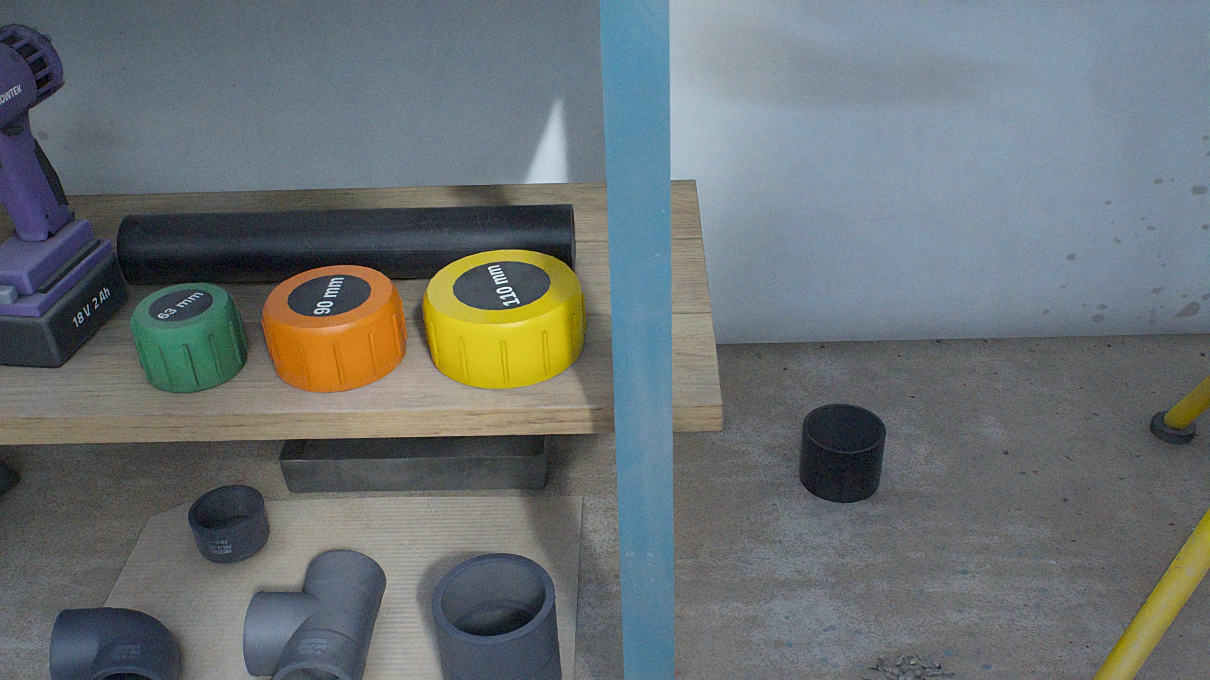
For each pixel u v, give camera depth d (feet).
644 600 2.826
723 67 4.292
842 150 4.470
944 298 4.833
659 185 2.301
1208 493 4.044
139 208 3.825
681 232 3.546
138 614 3.409
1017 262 4.734
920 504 4.047
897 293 4.822
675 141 4.457
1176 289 4.795
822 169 4.515
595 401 2.802
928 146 4.456
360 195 3.853
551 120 4.416
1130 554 3.802
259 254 3.242
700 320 3.104
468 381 2.862
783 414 4.523
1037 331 4.918
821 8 4.165
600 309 3.171
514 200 3.780
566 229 3.213
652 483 2.655
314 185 4.580
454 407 2.801
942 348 4.883
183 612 3.705
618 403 2.551
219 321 2.851
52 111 4.420
